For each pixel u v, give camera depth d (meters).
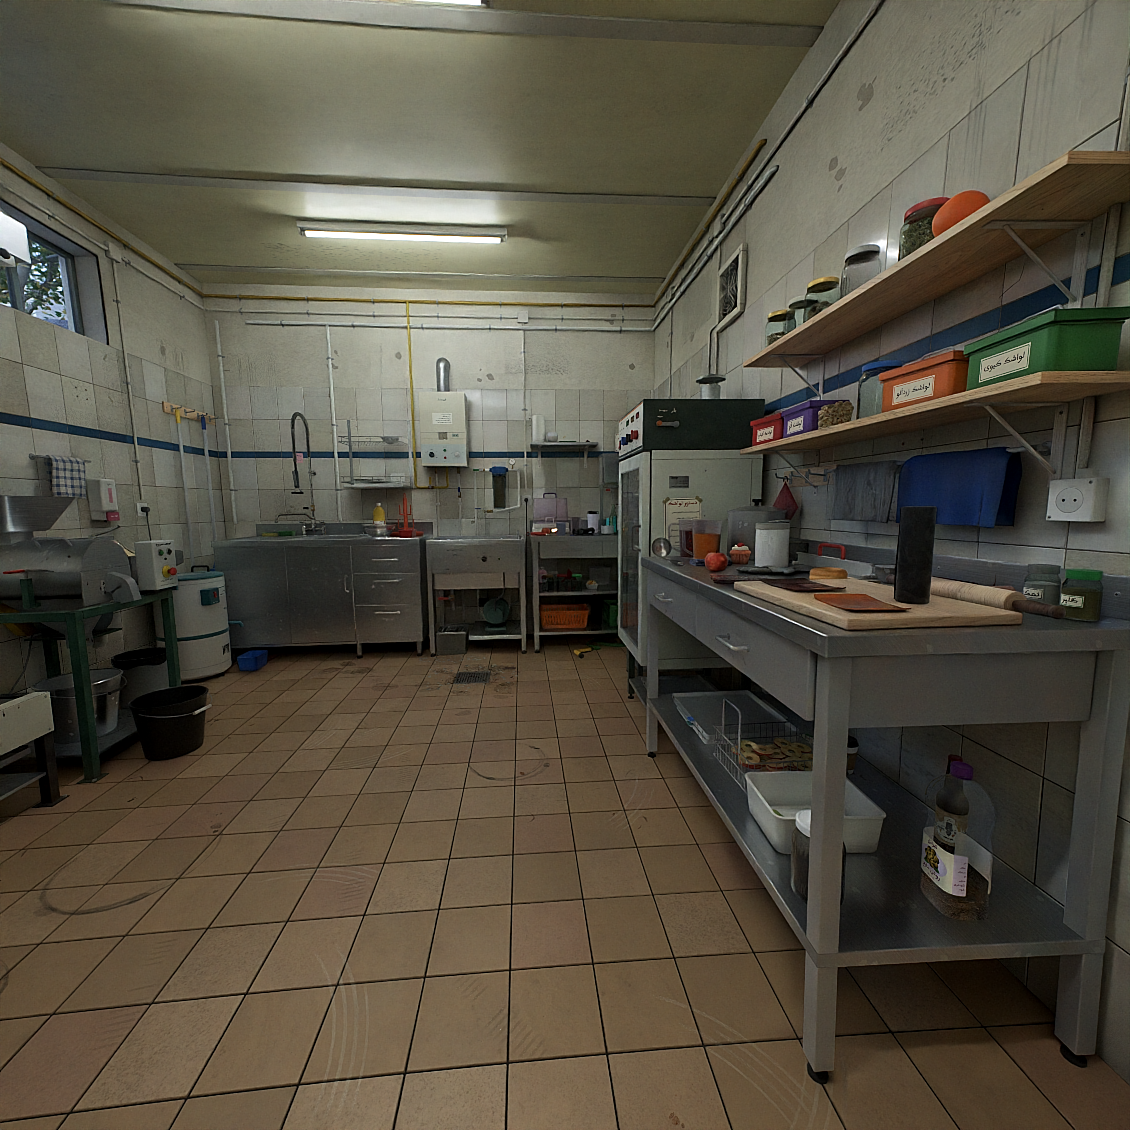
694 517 2.286
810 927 0.981
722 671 2.893
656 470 2.250
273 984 1.207
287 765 2.208
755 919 1.371
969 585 1.082
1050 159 1.100
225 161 2.562
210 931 1.359
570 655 3.755
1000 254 1.148
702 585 1.444
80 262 2.964
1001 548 1.211
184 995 1.187
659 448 2.240
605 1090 0.983
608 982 1.196
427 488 4.169
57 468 2.592
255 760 2.257
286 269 3.670
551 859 1.602
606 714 2.693
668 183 2.745
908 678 0.936
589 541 3.736
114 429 3.043
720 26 1.860
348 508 4.174
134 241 3.251
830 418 1.555
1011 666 0.947
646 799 1.919
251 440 4.060
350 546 3.621
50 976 1.248
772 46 1.955
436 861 1.601
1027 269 1.145
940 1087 0.992
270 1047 1.071
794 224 2.076
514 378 4.152
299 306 3.973
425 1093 0.983
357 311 4.007
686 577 1.583
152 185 2.756
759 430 1.993
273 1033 1.098
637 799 1.919
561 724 2.577
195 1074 1.027
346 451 4.123
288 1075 1.019
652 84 2.112
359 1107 0.963
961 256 1.151
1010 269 1.183
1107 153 0.852
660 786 2.006
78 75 2.081
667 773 2.102
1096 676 0.960
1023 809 1.176
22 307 2.648
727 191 2.649
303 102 2.195
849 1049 1.055
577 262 3.606
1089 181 0.898
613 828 1.750
